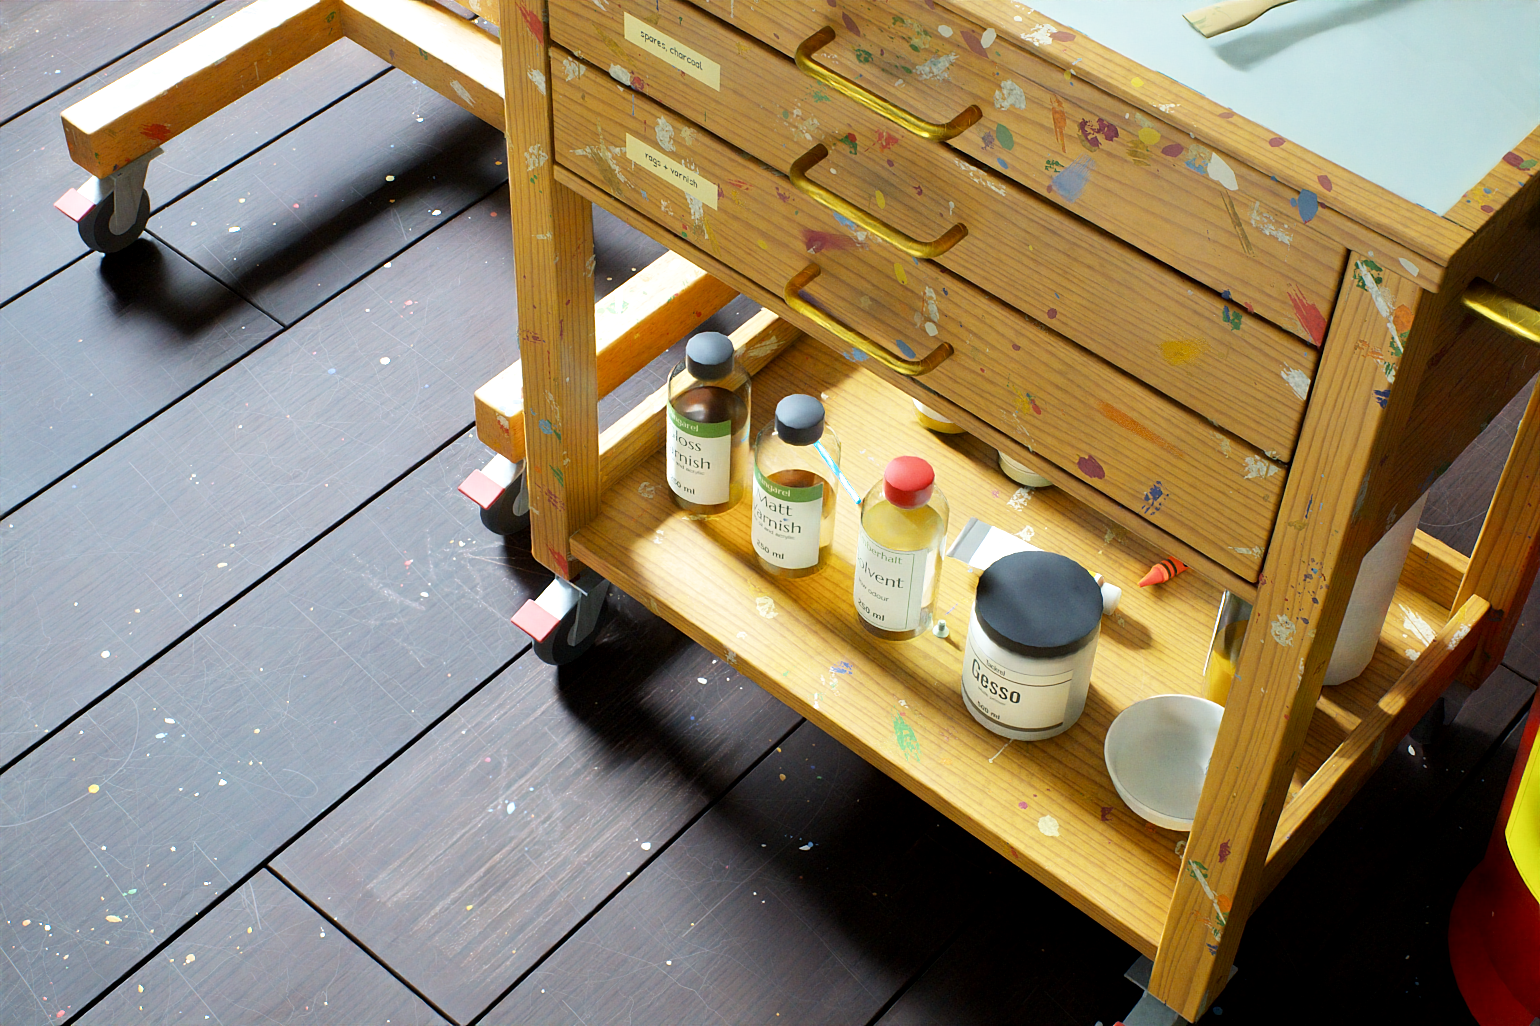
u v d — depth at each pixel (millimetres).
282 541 2015
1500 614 1755
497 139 2381
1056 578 1673
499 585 1990
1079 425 1351
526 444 1783
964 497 1868
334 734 1881
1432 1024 1740
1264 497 1283
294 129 2387
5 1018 1704
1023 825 1662
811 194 1340
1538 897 1619
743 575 1807
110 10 2500
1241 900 1527
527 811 1838
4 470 2059
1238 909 1534
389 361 2164
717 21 1370
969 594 1802
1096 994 1747
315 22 2274
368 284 2231
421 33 2244
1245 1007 1744
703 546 1825
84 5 2505
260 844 1810
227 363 2156
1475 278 1183
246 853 1804
